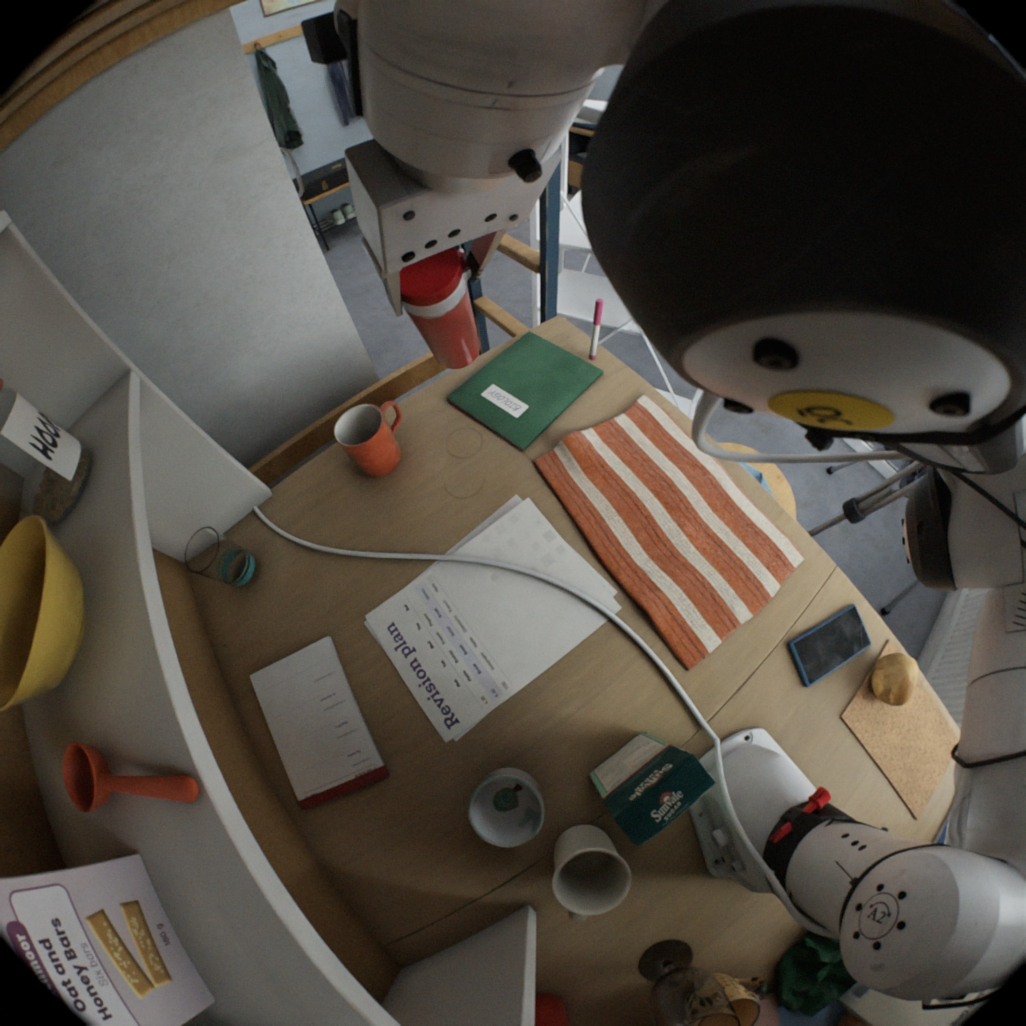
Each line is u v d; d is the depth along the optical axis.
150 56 0.204
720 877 0.353
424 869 0.379
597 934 0.333
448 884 0.371
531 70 0.069
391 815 0.411
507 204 0.184
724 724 0.443
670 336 0.060
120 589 0.198
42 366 0.217
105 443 0.260
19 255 0.132
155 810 0.138
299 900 0.296
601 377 0.688
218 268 0.648
